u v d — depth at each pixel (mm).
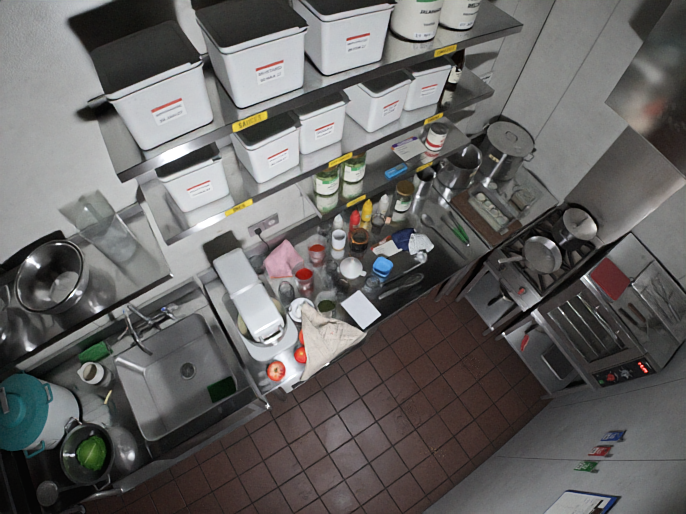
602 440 1424
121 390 1657
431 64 1252
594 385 1979
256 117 922
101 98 878
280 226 1958
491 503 1694
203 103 828
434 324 2819
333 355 1818
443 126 1667
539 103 2067
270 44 795
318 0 855
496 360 2698
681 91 855
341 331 1829
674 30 784
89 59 792
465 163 2354
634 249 1841
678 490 849
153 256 1200
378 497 2251
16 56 675
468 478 2267
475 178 2343
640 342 1594
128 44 755
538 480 1579
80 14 697
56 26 684
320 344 1770
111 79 693
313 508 2207
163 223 1121
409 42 1092
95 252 1198
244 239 1858
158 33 775
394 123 1361
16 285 1019
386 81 1191
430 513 2106
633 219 1869
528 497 1493
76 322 1081
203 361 2035
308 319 1816
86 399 1623
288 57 853
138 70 706
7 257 1069
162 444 1559
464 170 2123
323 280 1969
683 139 926
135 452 1533
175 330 1876
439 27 1149
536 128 2181
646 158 1642
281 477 2287
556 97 1945
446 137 1784
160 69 703
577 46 1672
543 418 2342
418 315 2845
